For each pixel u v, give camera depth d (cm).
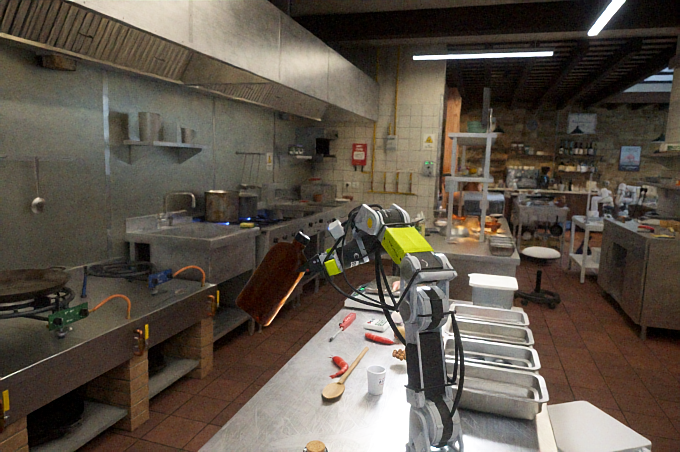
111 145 320.1
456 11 468.6
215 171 445.2
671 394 314.8
